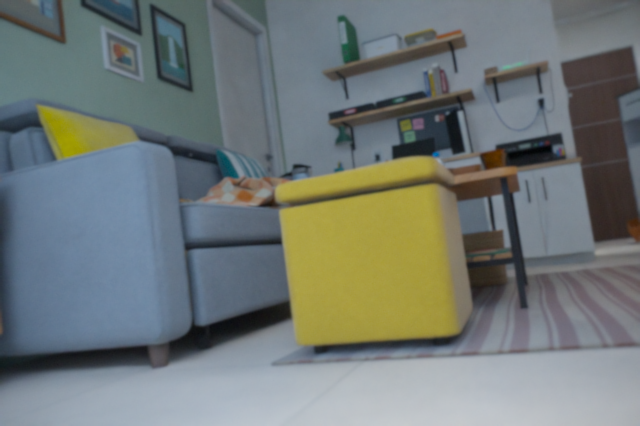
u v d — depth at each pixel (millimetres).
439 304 1110
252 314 2575
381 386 907
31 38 2159
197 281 1481
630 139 2843
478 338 1182
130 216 1364
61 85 2265
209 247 1662
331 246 1198
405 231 1140
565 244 3190
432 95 3724
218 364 1328
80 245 1420
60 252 1441
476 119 3789
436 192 1131
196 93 3237
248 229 1764
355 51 4015
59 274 1440
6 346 1515
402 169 1142
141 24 2839
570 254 3242
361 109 3834
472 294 2105
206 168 2648
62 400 1148
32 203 1492
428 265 1121
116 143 1846
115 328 1370
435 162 1136
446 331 1104
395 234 1147
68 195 1439
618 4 5845
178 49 3117
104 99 2491
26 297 1482
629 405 665
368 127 4080
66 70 2303
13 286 1506
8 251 1524
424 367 1005
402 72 3995
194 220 1505
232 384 1077
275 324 2028
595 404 684
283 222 1245
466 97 3700
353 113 3855
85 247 1414
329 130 4197
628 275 2065
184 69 3144
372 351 1189
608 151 5880
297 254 1226
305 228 1221
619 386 744
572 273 2447
